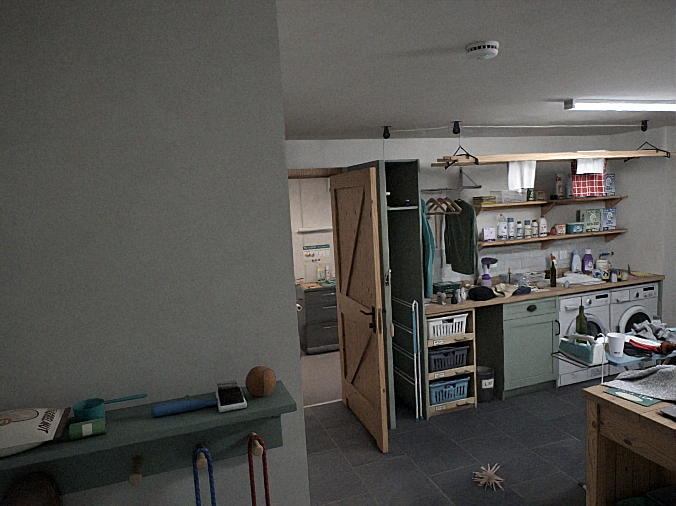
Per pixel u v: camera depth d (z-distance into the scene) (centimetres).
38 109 95.4
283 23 136.5
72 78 96.8
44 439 87.1
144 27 100.1
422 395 401.9
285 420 118.4
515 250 490.4
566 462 327.5
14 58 93.3
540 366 435.5
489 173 471.6
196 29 103.4
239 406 100.8
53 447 89.4
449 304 401.7
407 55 175.0
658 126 457.0
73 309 100.7
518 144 479.4
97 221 100.7
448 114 314.9
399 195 407.7
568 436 361.3
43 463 99.9
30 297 98.0
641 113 361.5
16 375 98.5
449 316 402.4
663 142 462.5
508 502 289.2
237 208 109.8
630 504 234.7
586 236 516.3
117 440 91.7
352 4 125.7
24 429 87.5
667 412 199.6
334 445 367.3
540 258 501.6
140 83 100.9
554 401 420.9
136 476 99.0
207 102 105.5
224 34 105.3
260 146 110.1
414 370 392.7
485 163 379.2
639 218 493.3
